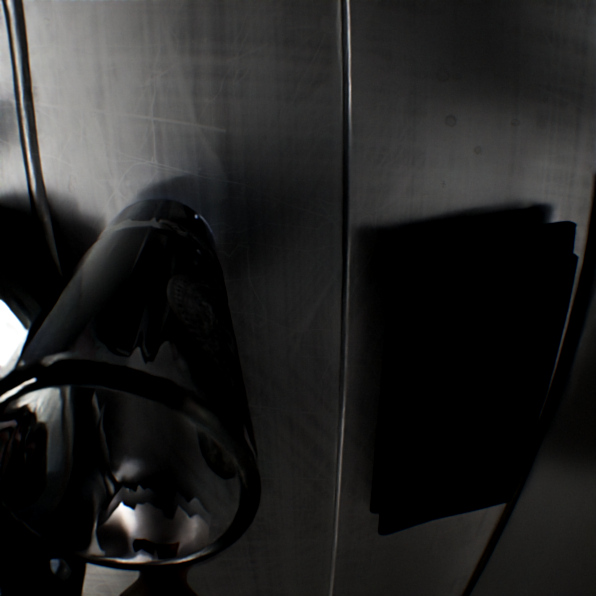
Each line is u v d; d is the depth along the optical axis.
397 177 0.139
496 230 0.141
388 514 0.180
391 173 0.139
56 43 0.112
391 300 0.146
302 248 0.151
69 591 0.172
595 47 0.125
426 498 0.177
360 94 0.127
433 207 0.145
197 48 0.119
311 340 0.166
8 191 0.129
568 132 0.138
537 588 0.194
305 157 0.138
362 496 0.203
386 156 0.136
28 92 0.116
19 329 0.118
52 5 0.106
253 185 0.140
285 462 0.192
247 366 0.168
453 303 0.136
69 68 0.116
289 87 0.128
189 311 0.080
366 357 0.168
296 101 0.130
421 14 0.117
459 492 0.178
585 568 0.160
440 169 0.140
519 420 0.163
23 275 0.122
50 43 0.111
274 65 0.124
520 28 0.121
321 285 0.157
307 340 0.166
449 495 0.178
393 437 0.160
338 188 0.143
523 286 0.135
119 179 0.133
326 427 0.186
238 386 0.078
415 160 0.138
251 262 0.151
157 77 0.121
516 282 0.134
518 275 0.134
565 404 0.183
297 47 0.123
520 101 0.132
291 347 0.167
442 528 0.227
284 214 0.145
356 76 0.124
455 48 0.123
